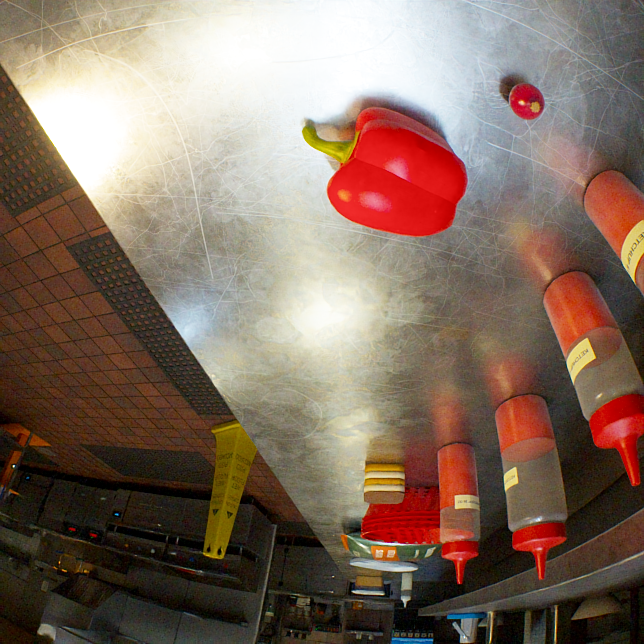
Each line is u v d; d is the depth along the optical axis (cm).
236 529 372.0
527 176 18.9
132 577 465.5
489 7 11.1
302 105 20.4
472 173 20.5
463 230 24.4
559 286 23.7
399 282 30.4
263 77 19.4
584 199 17.8
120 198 29.6
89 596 438.2
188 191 27.9
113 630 413.4
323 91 19.3
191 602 417.2
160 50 18.8
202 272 35.0
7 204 139.9
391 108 18.9
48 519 477.4
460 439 49.2
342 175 18.3
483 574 146.9
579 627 217.6
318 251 30.1
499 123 16.9
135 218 31.1
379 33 15.1
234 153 24.5
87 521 452.1
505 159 18.7
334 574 485.4
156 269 35.8
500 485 60.0
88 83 21.2
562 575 32.5
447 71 15.6
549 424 34.6
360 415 49.6
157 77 20.4
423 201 17.7
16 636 406.9
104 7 16.3
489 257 25.4
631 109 10.7
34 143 114.4
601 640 258.6
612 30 7.4
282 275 33.2
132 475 440.2
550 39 10.7
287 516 449.8
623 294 22.1
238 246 31.6
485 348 33.7
